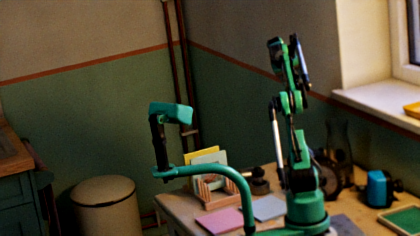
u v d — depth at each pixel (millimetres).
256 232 2192
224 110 3486
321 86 2637
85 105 3661
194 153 2497
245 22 3073
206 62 3553
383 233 2095
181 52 3739
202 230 2277
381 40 2507
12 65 3516
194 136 3864
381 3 2475
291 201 1979
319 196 1976
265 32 2931
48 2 3497
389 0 2466
